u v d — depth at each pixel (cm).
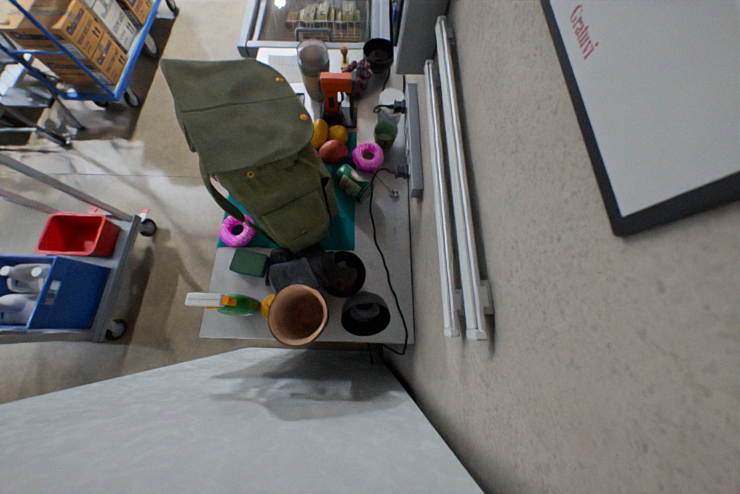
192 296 48.7
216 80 45.9
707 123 11.3
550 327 21.1
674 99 12.6
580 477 18.0
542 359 21.9
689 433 12.3
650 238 14.1
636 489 14.5
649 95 13.7
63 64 169.2
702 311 11.9
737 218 10.9
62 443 31.2
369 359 113.4
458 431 38.6
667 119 12.8
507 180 27.8
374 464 28.8
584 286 18.1
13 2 127.5
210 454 29.8
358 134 87.9
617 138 15.3
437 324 49.7
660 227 13.7
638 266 14.7
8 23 149.4
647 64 13.8
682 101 12.2
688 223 12.5
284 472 26.7
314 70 79.3
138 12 198.8
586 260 18.0
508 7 28.5
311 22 142.8
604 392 16.5
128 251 148.0
